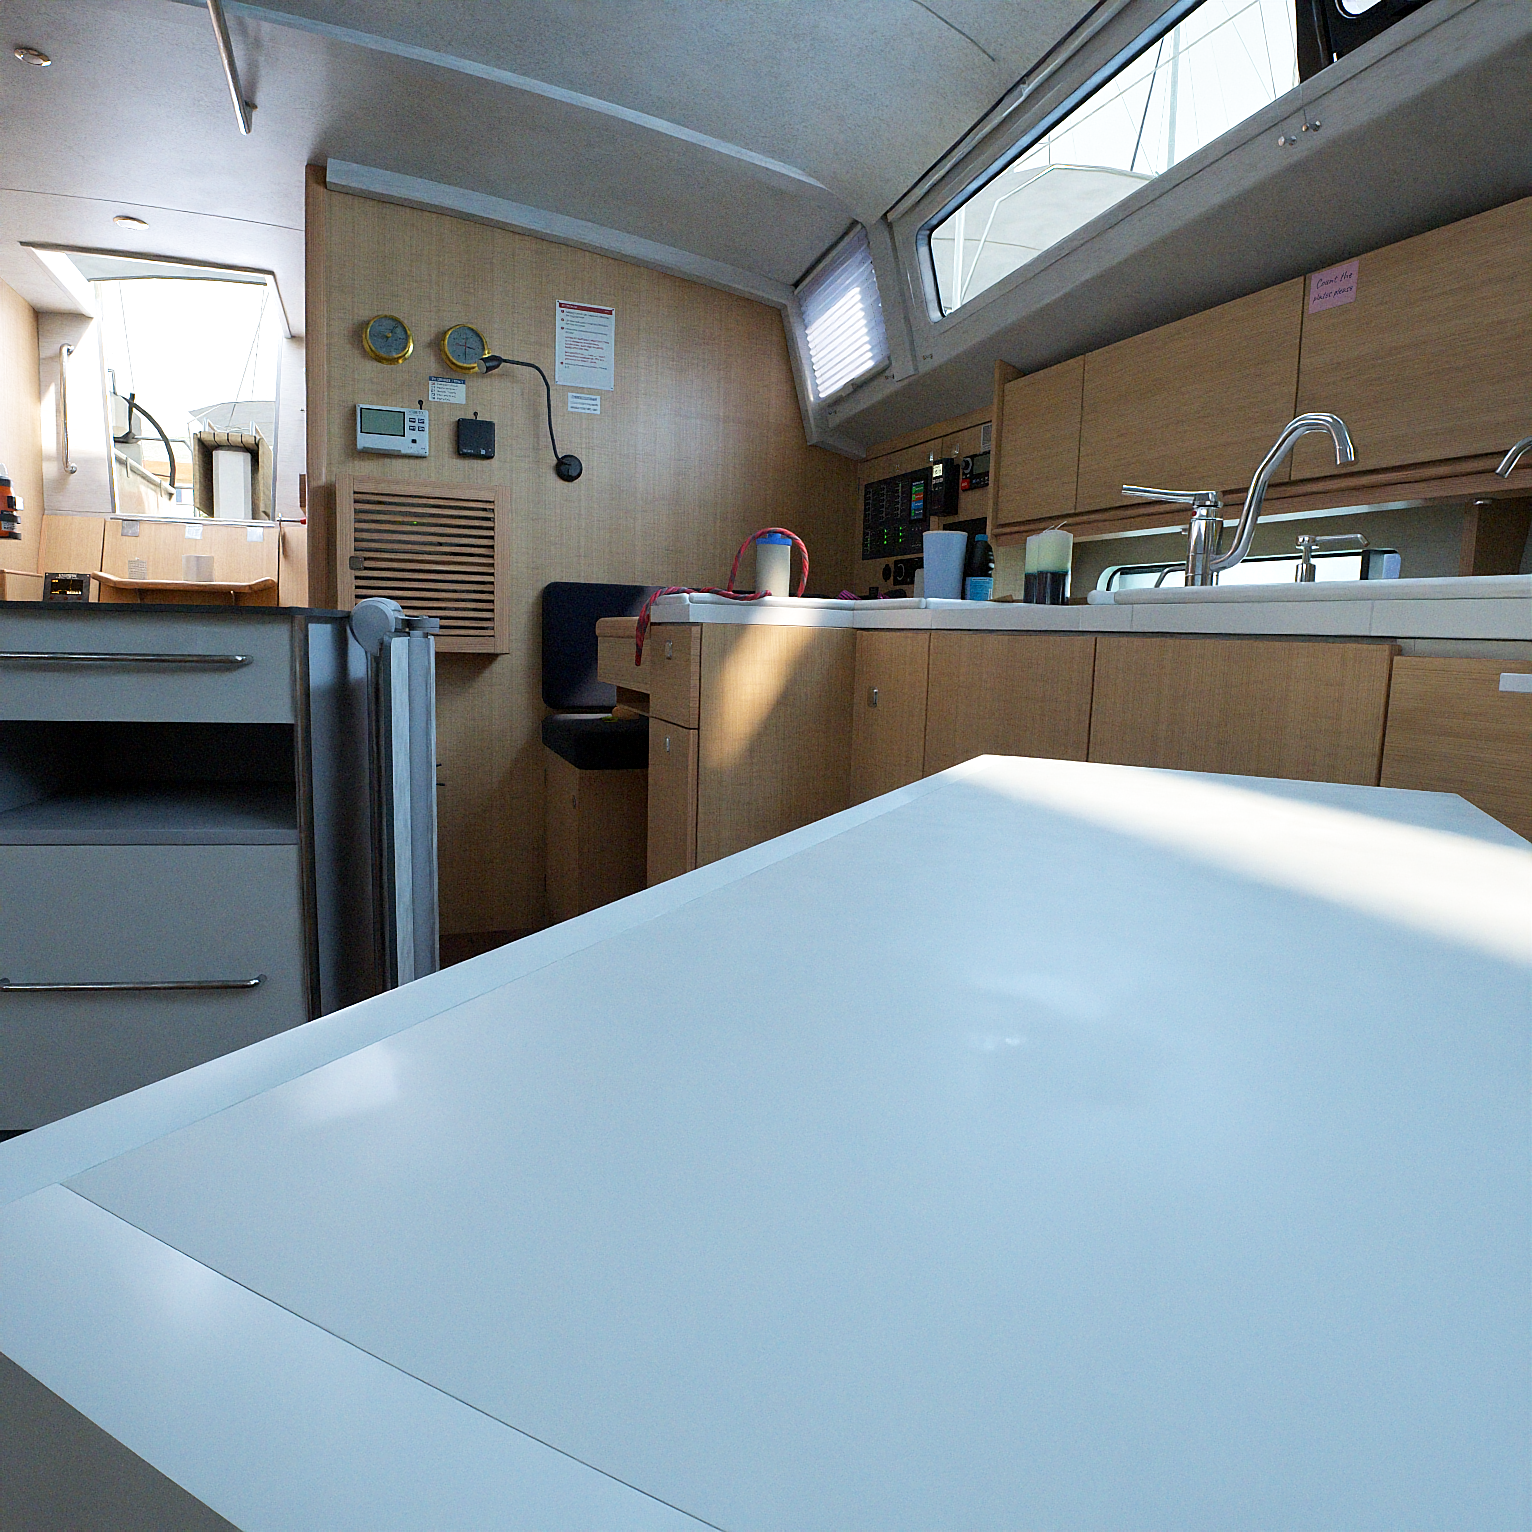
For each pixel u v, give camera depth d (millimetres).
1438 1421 113
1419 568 1446
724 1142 178
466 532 2408
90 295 3388
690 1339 127
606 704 2689
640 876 2345
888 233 2199
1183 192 1415
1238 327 1494
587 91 1892
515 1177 164
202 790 1402
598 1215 154
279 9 1676
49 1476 115
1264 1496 103
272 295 3213
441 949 2540
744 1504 101
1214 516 1103
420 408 2446
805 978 266
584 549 2671
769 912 329
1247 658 915
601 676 2198
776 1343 126
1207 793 632
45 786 1298
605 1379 119
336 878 1308
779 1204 159
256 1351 120
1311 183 1259
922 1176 168
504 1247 145
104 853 1123
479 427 2495
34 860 1109
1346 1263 145
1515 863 439
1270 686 891
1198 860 429
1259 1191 165
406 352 2398
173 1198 152
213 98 1985
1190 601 979
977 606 1510
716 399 2756
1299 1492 103
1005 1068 213
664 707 1708
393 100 1976
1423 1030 238
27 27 1719
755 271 2670
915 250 2132
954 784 637
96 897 1127
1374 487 1297
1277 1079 209
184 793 1373
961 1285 139
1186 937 313
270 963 1175
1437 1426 112
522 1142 175
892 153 1932
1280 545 1696
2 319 3045
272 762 1505
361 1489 101
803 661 1637
